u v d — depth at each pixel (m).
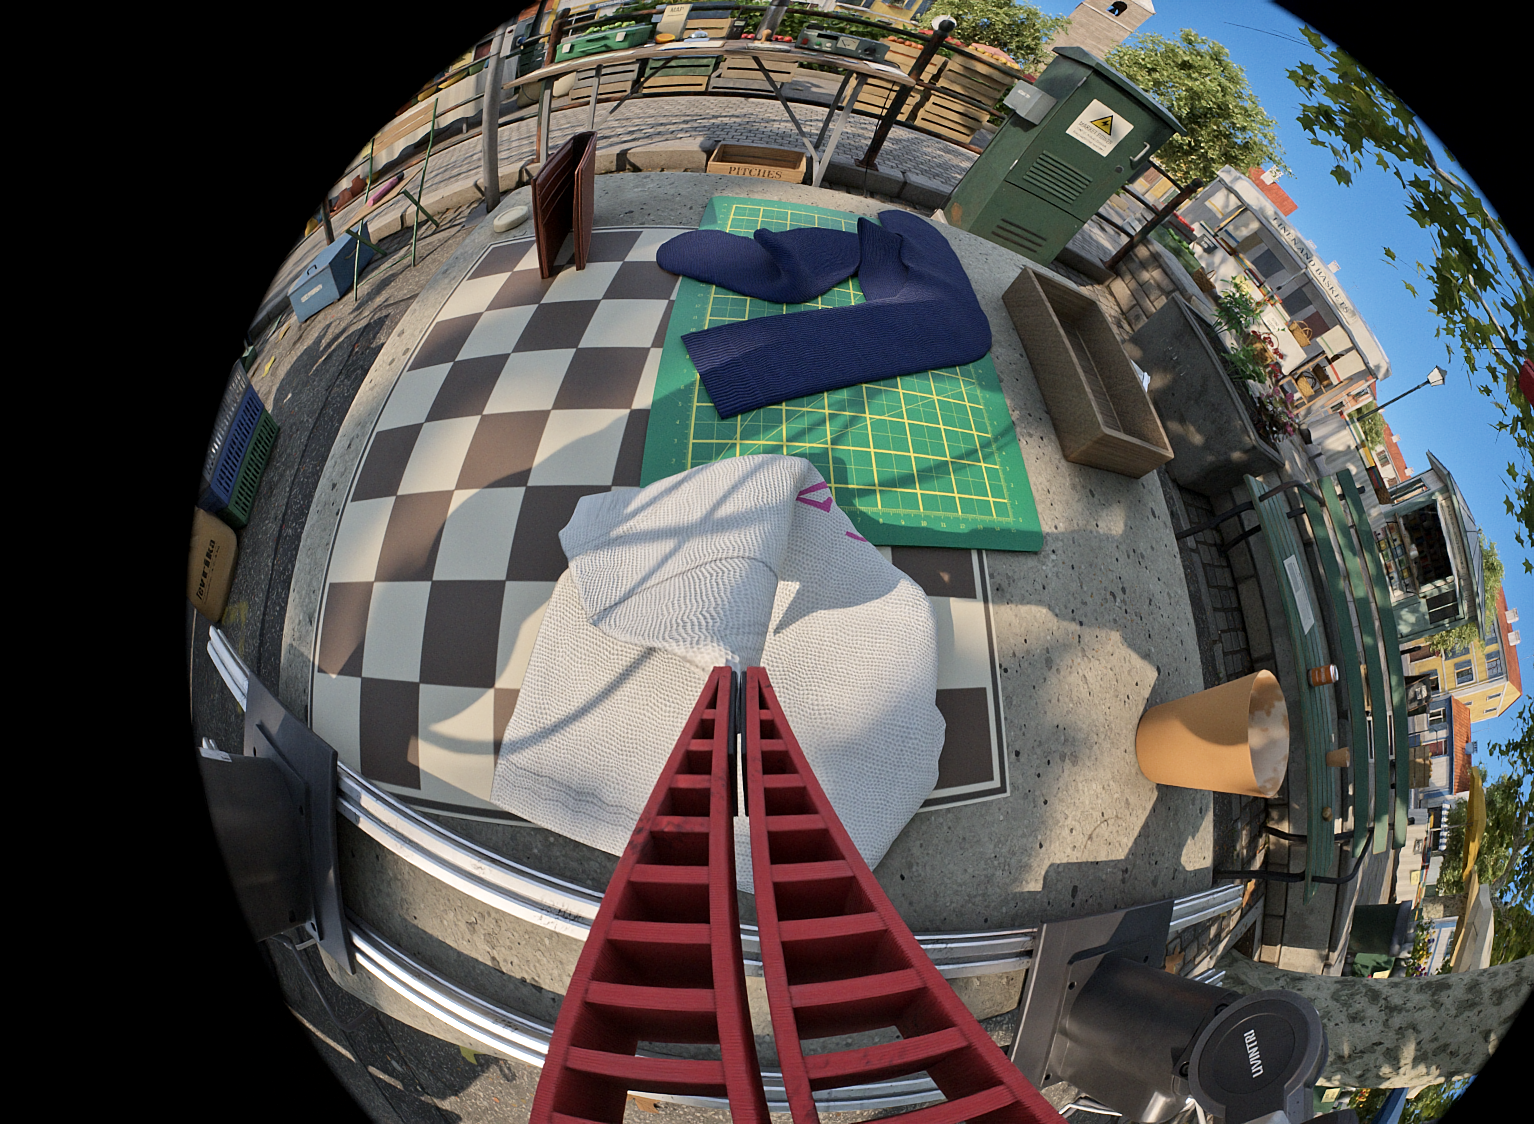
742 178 0.273
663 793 0.057
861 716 0.190
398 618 0.121
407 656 0.121
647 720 0.166
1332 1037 0.567
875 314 0.270
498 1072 0.348
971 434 0.281
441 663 0.131
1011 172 1.055
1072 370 0.295
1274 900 1.491
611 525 0.165
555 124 0.758
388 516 0.121
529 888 0.116
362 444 0.109
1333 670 1.047
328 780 0.066
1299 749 1.514
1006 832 0.229
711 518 0.160
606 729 0.160
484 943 0.107
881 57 0.645
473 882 0.104
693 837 0.054
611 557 0.154
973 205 1.287
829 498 0.212
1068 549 0.296
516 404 0.166
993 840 0.225
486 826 0.127
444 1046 0.285
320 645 0.086
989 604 0.257
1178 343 1.557
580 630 0.163
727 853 0.053
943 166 1.751
